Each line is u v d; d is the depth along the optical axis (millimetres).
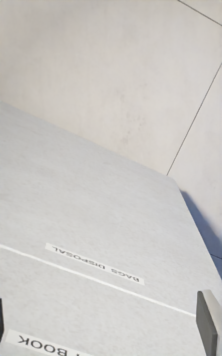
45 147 854
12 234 504
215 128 1209
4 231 502
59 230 569
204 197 1264
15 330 368
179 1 1099
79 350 384
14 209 562
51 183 702
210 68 1159
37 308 408
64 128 1142
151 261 619
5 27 1050
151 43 1116
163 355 436
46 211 601
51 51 1083
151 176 1046
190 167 1230
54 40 1076
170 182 1082
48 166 766
